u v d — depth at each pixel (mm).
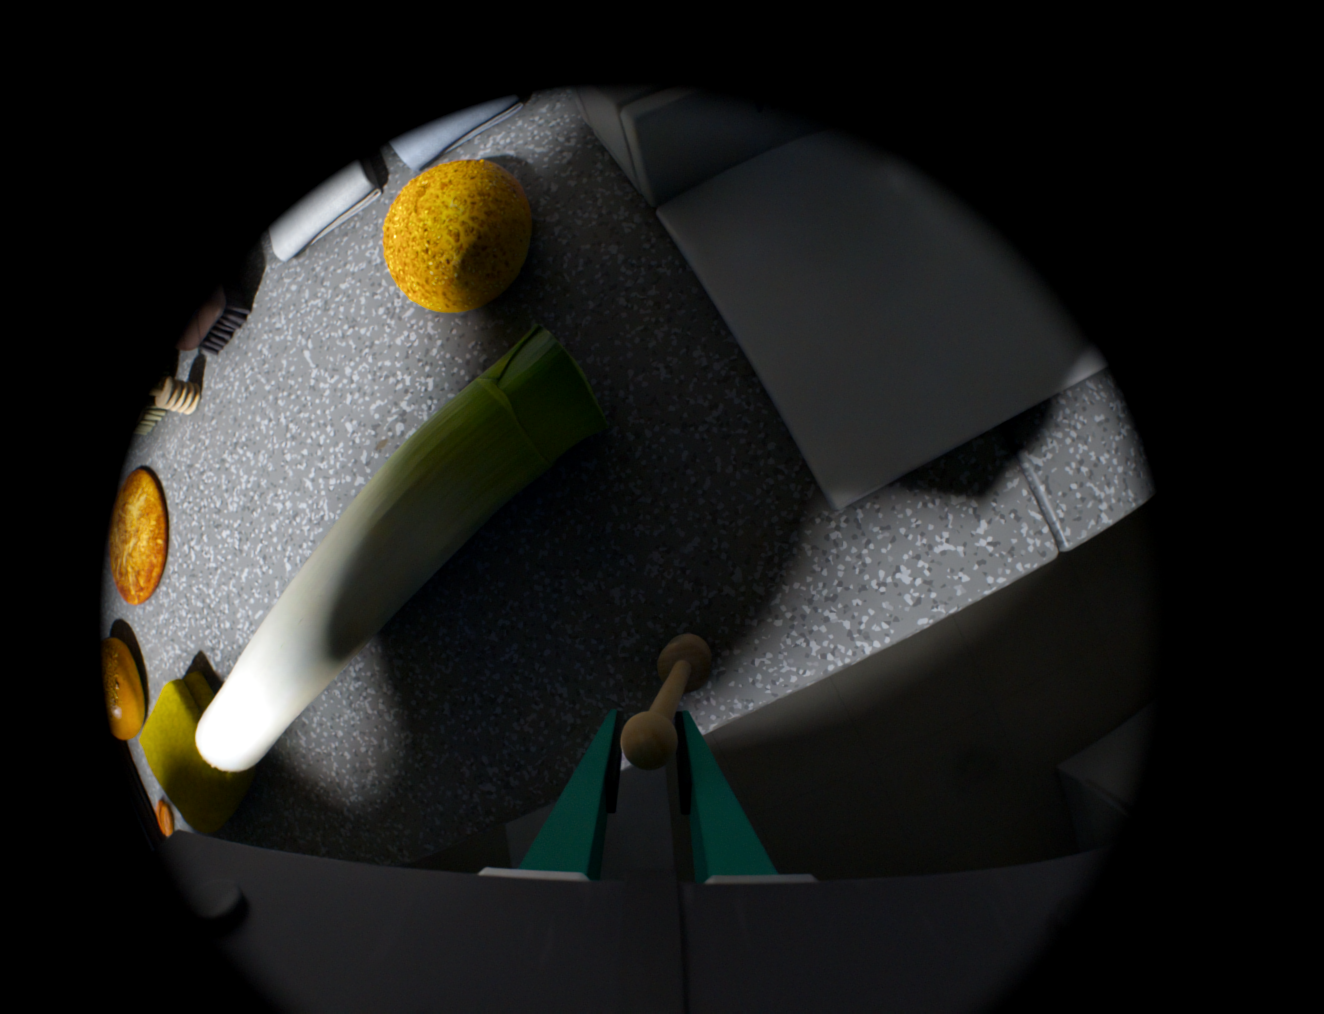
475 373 208
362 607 190
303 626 188
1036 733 974
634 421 197
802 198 169
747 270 177
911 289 166
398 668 229
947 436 169
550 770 219
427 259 175
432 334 210
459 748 227
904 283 166
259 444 235
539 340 165
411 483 170
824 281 172
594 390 199
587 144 188
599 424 177
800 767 1083
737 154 168
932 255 162
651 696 206
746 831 76
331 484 228
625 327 194
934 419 170
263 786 256
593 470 202
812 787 1082
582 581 208
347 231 215
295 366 227
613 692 210
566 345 199
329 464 227
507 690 219
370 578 183
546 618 212
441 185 167
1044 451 167
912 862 1052
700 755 102
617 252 191
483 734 224
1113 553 904
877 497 182
